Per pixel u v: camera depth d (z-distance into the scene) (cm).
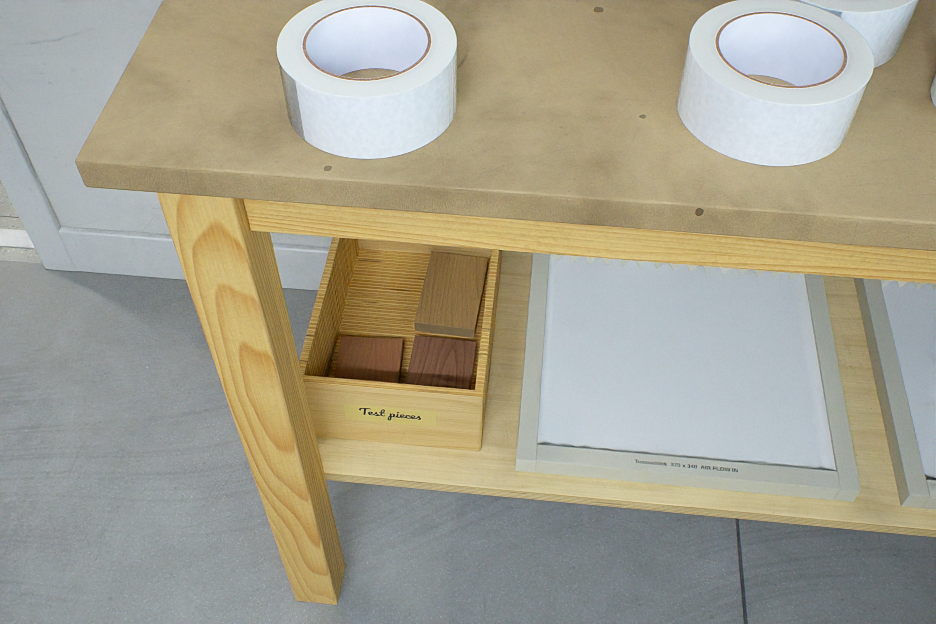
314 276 150.2
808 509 102.0
